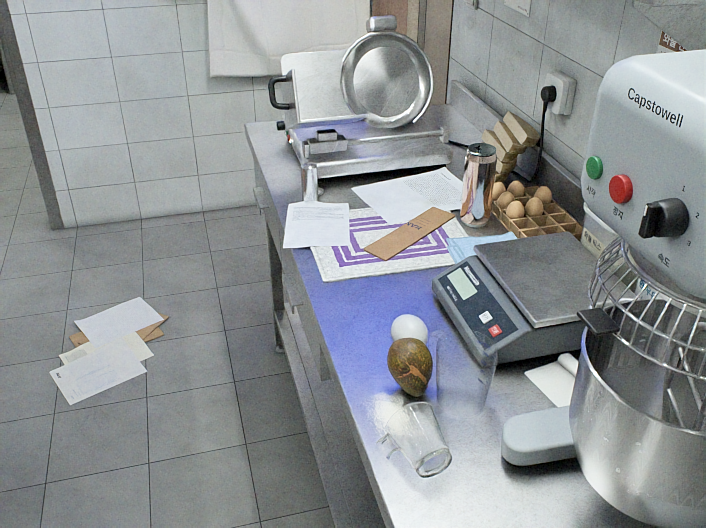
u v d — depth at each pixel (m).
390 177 1.860
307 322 1.540
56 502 2.048
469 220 1.623
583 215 1.636
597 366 0.971
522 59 1.893
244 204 3.581
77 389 2.447
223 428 2.294
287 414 2.347
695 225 0.600
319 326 1.322
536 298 1.229
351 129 1.978
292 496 2.066
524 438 1.019
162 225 3.420
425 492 0.999
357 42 1.897
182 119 3.268
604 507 0.977
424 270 1.483
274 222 1.872
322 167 1.792
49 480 2.115
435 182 1.833
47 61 2.987
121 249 3.232
